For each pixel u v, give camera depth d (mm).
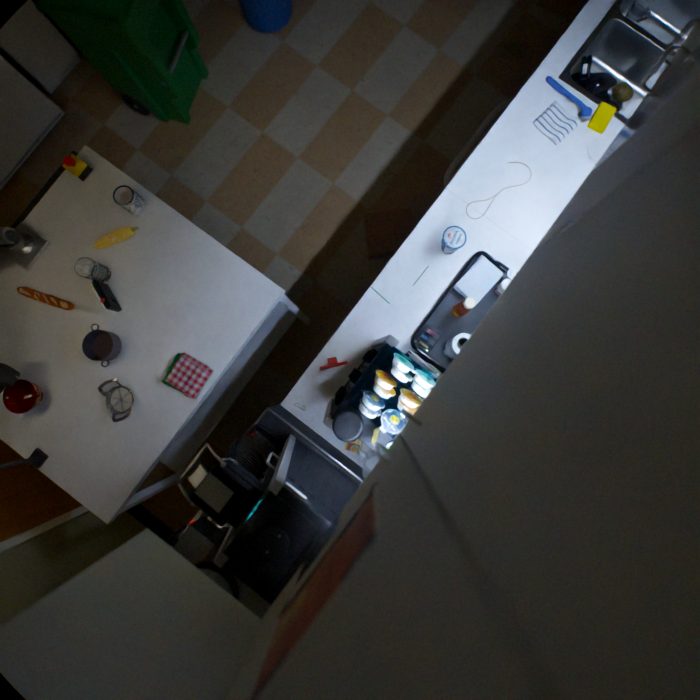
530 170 1443
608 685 113
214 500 844
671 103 547
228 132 2412
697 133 366
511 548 200
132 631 542
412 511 378
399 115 2421
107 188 1523
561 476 203
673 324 204
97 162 1531
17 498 1734
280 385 2292
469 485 300
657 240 290
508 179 1444
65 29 1802
